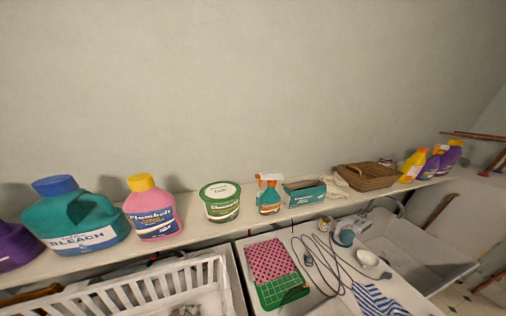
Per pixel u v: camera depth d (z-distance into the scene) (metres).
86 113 0.467
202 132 0.606
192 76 0.508
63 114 0.451
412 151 1.193
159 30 0.432
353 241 0.932
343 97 0.742
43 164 0.492
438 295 1.367
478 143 1.299
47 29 0.370
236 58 0.524
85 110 0.463
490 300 1.343
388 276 0.726
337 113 0.777
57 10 0.362
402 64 0.762
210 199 0.472
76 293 0.457
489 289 1.346
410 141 1.116
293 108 0.684
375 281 0.723
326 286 0.697
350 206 1.296
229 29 0.481
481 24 0.803
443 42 0.779
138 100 0.492
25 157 0.470
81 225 0.376
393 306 0.616
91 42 0.402
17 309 0.420
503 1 0.777
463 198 1.018
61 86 0.423
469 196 0.995
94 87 0.445
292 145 0.782
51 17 0.364
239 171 0.753
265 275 0.730
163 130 0.557
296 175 0.899
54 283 0.710
